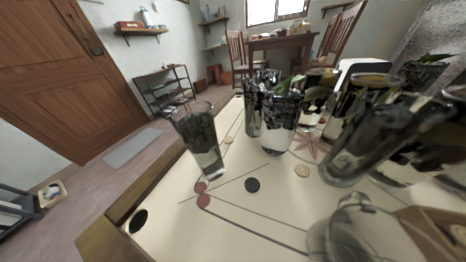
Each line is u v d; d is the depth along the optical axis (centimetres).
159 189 22.6
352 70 101.1
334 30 122.3
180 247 14.9
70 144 96.2
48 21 73.4
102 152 120.9
